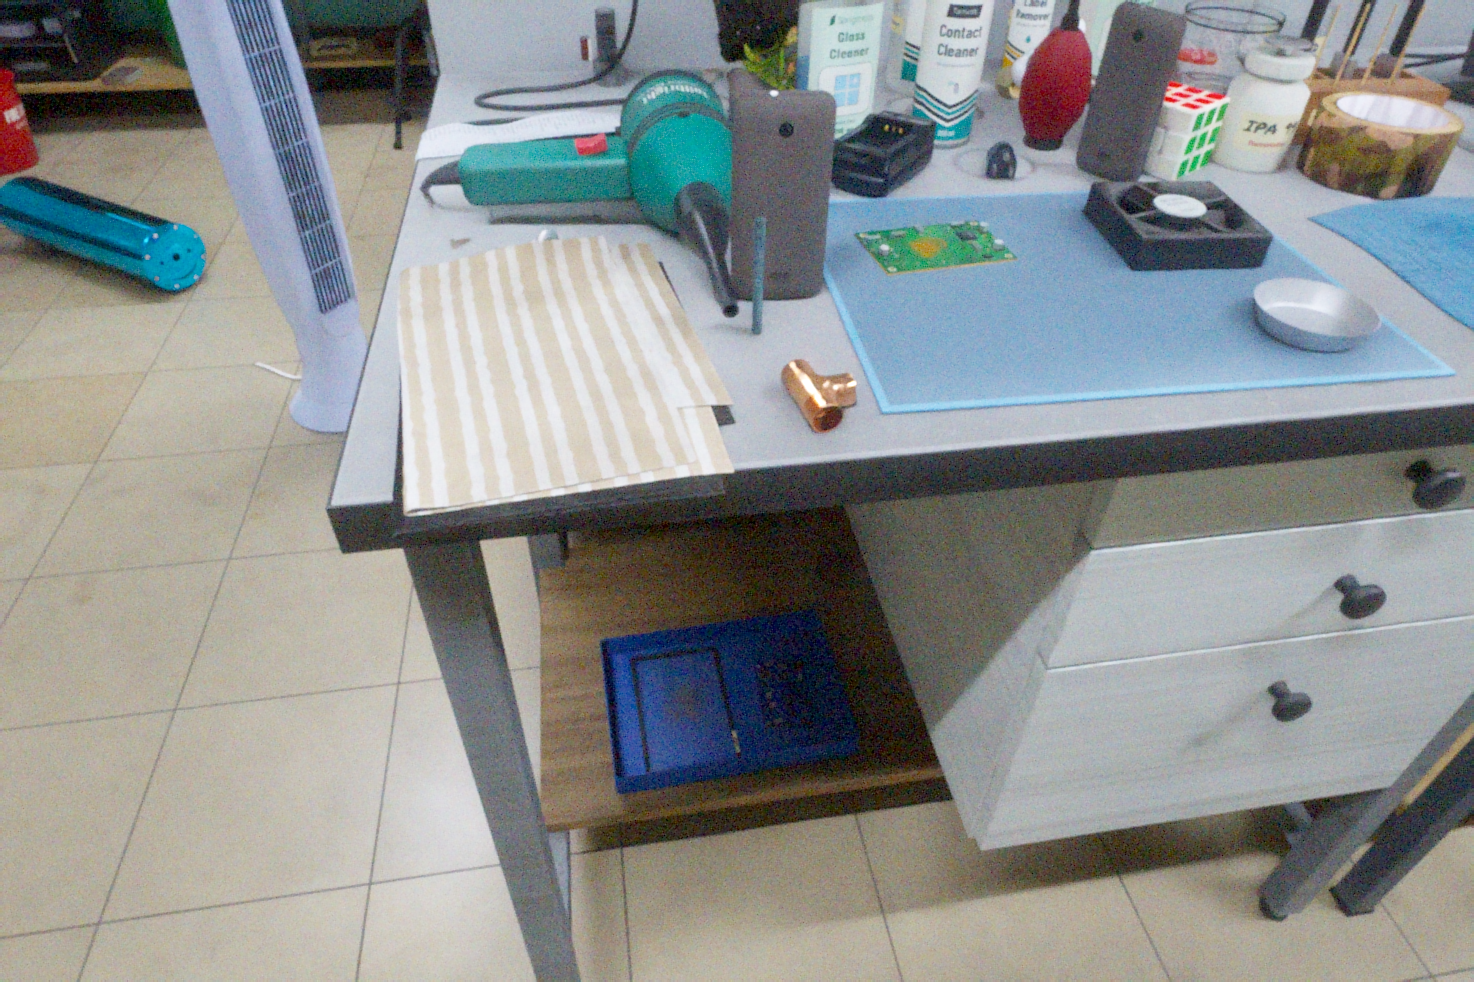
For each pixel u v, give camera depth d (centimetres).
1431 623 70.6
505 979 102.5
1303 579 64.0
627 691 112.8
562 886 96.2
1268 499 57.8
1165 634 65.6
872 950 105.7
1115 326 56.0
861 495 47.6
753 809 118.9
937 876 112.6
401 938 105.6
